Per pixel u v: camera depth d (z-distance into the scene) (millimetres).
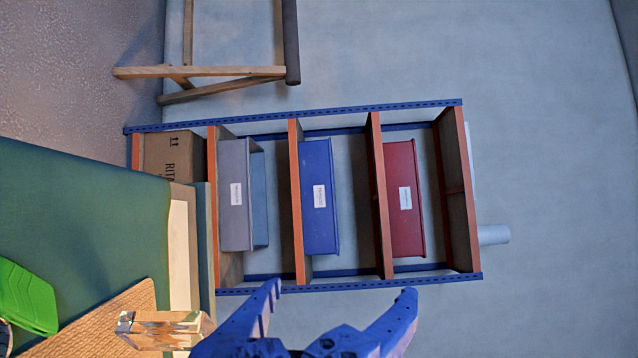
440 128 2161
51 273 316
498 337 2021
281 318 2122
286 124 2291
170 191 573
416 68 2289
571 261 2052
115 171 431
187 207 655
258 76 2077
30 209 296
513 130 2191
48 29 1346
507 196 2136
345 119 2271
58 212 331
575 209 2095
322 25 2374
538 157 2156
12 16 1158
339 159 2237
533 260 2071
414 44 2313
